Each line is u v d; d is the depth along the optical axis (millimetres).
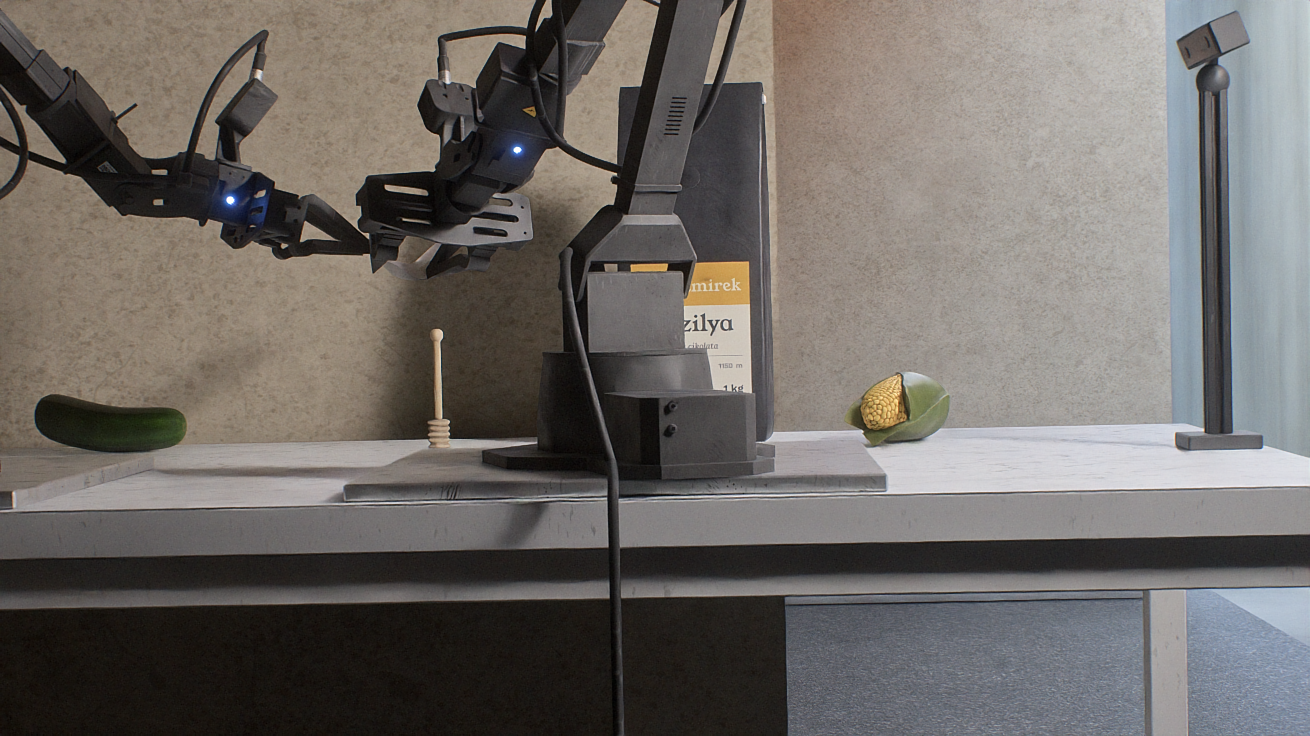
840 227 7035
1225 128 1845
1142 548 1504
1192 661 5834
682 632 2319
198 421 2327
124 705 2338
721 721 2321
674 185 1666
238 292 2322
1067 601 7025
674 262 1697
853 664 5915
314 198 1944
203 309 2323
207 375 2325
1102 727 4979
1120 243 7013
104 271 2325
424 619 2327
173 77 2317
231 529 1520
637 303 1686
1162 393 7023
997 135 7013
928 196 7025
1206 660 5845
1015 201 7018
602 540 1509
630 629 2321
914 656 6022
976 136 7015
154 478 1801
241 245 1940
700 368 1672
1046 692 5432
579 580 1520
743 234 2058
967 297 7031
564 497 1522
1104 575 1505
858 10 7013
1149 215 7007
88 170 1868
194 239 2321
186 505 1540
